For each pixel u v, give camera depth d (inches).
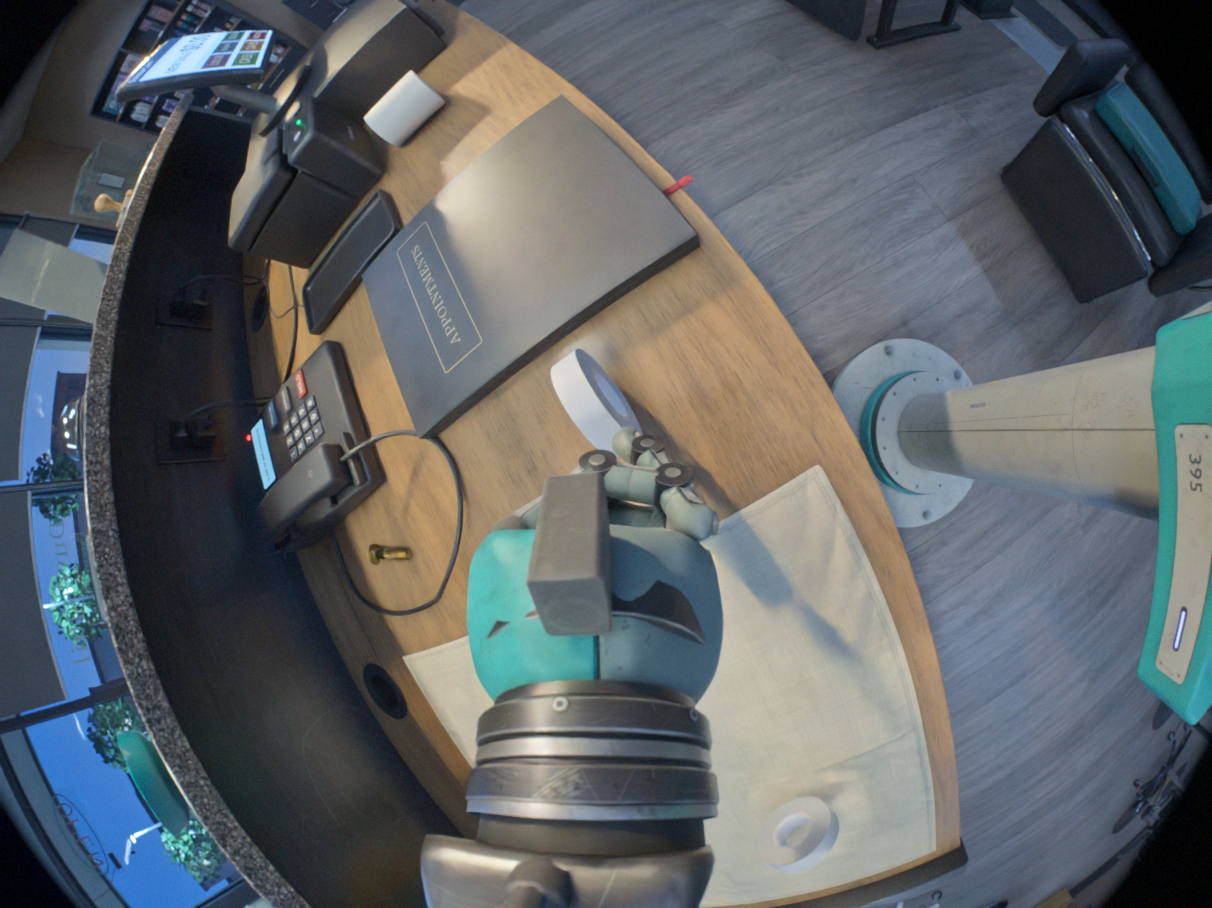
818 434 8.89
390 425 14.14
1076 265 16.00
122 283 7.55
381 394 14.29
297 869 7.38
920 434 22.67
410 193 13.59
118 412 10.29
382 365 14.22
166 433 12.83
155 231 13.44
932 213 26.94
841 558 8.72
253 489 17.14
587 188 9.93
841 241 31.72
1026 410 10.73
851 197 30.56
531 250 10.67
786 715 9.24
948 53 19.21
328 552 16.50
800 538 9.13
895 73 24.43
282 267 18.07
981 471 15.70
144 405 11.95
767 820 8.83
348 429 13.81
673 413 10.25
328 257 15.24
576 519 3.01
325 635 17.00
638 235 9.50
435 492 13.39
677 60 35.43
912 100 24.57
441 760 14.89
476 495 12.71
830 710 8.74
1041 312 22.34
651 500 5.15
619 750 2.30
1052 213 15.91
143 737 5.27
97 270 8.62
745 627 9.71
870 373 30.47
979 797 23.00
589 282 10.08
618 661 2.96
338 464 12.80
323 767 12.31
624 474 5.26
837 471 8.74
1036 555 24.02
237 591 13.74
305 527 14.26
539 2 42.15
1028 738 21.05
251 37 8.45
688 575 3.91
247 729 10.39
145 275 12.72
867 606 8.43
